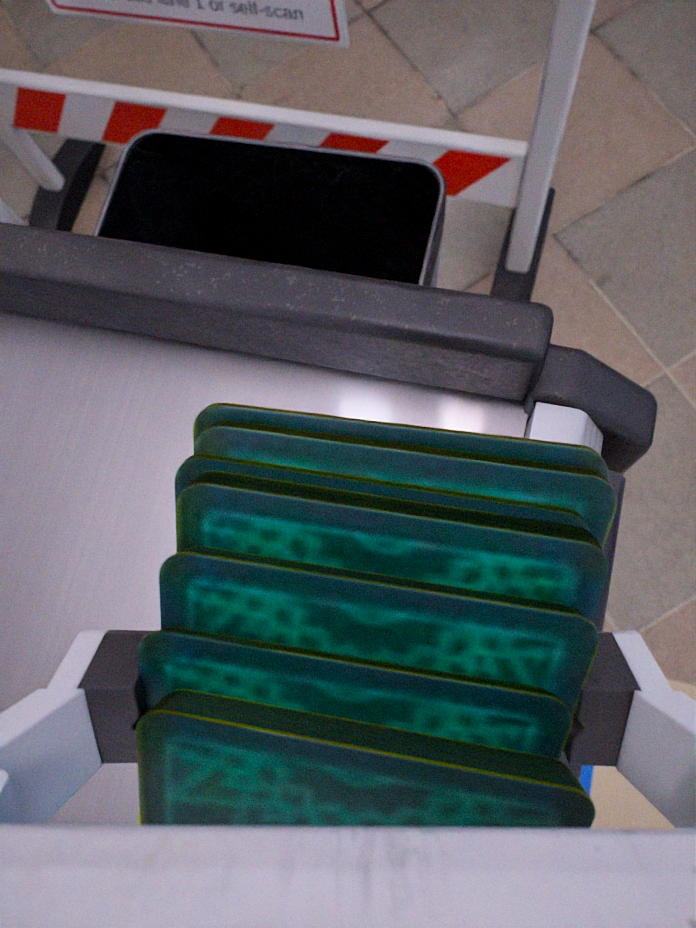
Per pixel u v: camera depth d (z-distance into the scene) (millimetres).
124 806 273
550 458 112
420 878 71
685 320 1177
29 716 104
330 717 112
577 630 105
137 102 1026
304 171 742
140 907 69
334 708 112
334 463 113
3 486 316
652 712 105
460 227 1277
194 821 114
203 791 110
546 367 275
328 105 1384
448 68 1369
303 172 744
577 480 109
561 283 1223
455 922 67
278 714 109
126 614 293
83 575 300
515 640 107
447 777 101
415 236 805
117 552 301
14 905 69
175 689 114
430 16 1407
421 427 113
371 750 101
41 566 304
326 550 113
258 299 267
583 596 110
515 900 69
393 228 801
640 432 292
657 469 1120
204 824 114
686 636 1052
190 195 835
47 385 327
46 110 1107
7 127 1184
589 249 1233
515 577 110
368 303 260
